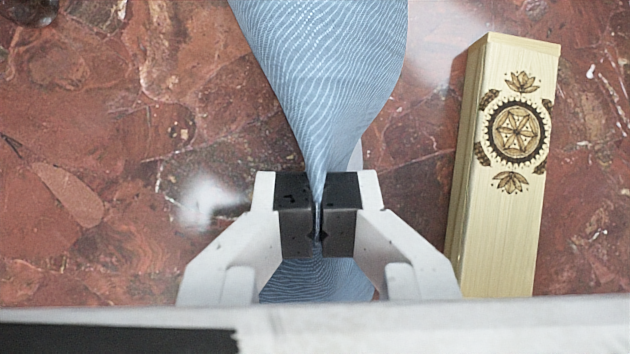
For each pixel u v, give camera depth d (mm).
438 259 83
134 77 309
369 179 104
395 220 92
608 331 62
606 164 352
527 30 346
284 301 138
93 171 304
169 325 63
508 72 304
